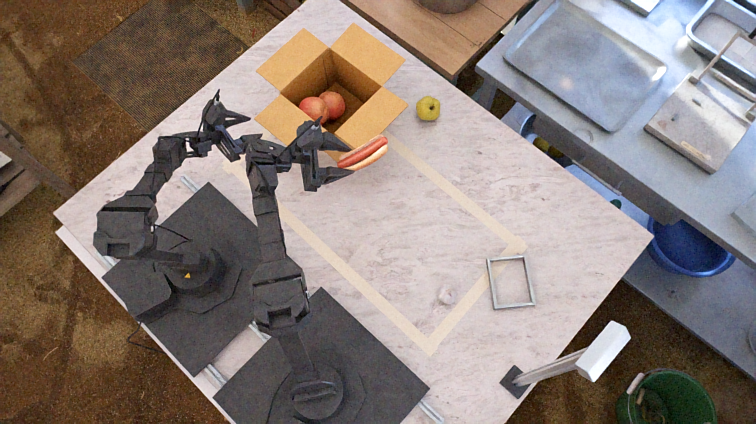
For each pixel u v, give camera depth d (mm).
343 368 1345
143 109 2579
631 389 1876
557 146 1690
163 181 1155
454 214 1516
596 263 1462
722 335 1939
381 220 1514
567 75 1601
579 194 1531
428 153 1582
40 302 2267
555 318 1414
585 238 1486
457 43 1755
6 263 2328
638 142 1523
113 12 2776
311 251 1487
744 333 1940
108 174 1577
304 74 1500
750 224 1415
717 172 1488
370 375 1347
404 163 1572
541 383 2124
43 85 2632
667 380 1965
